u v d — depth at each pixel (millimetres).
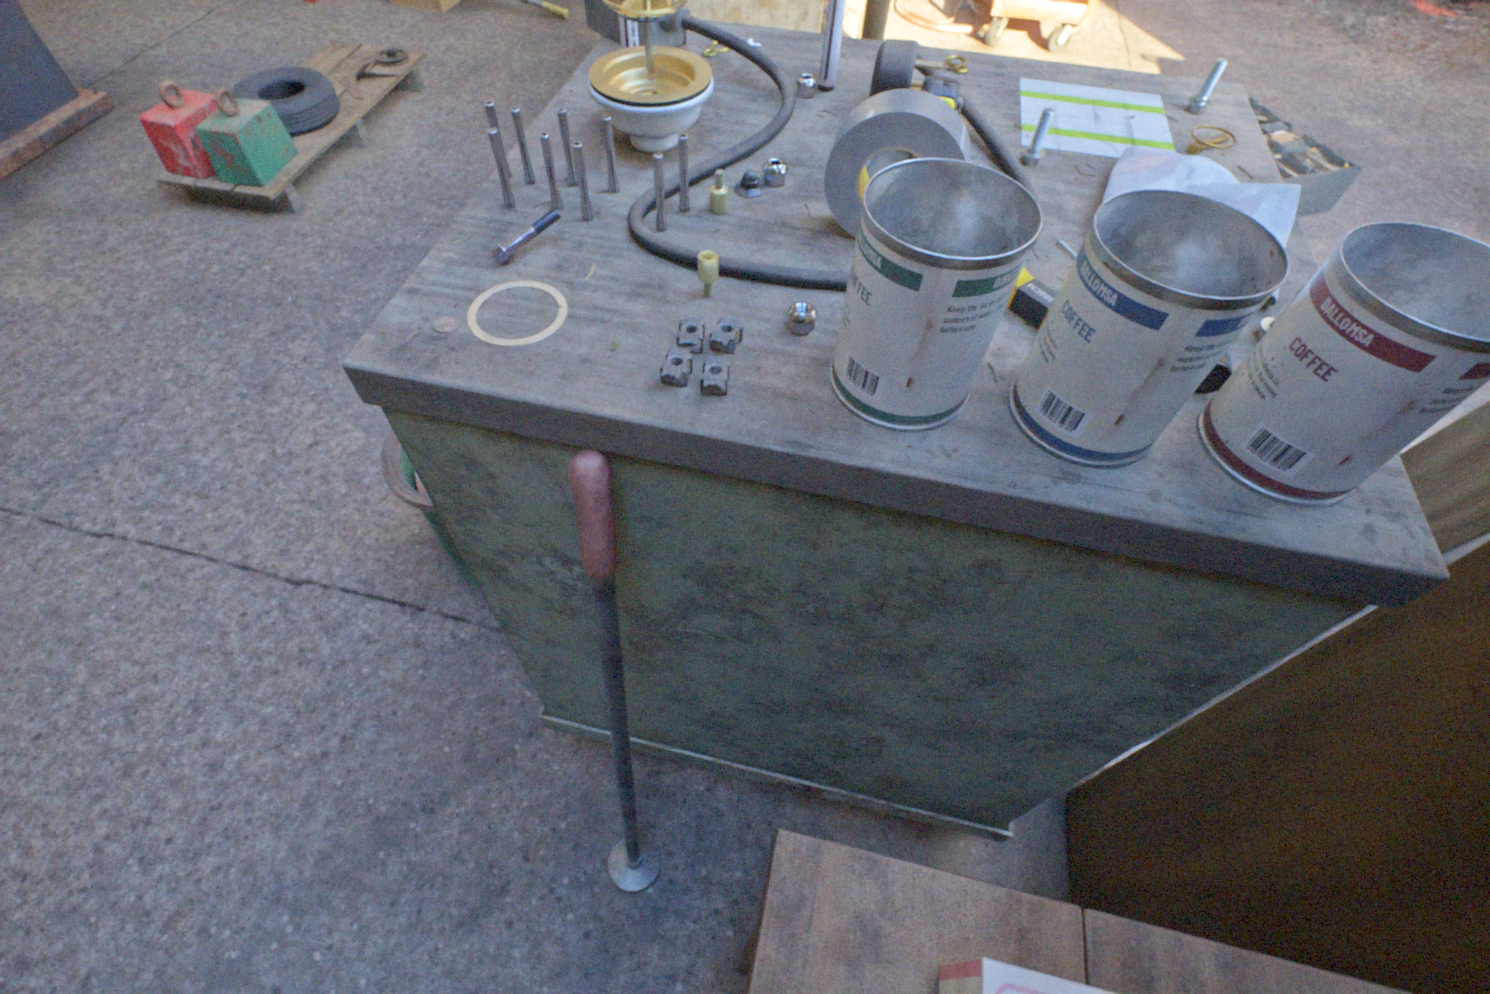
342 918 1159
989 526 491
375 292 2092
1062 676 653
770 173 655
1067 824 1264
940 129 526
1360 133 2764
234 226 2271
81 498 1639
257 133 2160
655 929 1158
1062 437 465
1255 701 832
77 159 2486
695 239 615
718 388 508
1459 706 585
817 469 486
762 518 563
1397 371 371
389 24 3191
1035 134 675
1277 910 734
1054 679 661
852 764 998
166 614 1471
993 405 505
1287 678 788
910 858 1227
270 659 1418
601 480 528
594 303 563
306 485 1673
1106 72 822
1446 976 552
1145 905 968
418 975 1116
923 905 381
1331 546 439
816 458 477
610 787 1287
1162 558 475
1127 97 784
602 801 1272
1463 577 605
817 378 518
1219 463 473
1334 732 708
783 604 669
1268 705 809
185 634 1446
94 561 1542
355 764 1302
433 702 1373
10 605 1477
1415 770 612
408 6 3302
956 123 540
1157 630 558
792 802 1277
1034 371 466
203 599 1493
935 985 360
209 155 2152
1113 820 1098
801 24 1613
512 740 1333
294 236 2246
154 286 2089
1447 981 550
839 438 484
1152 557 477
